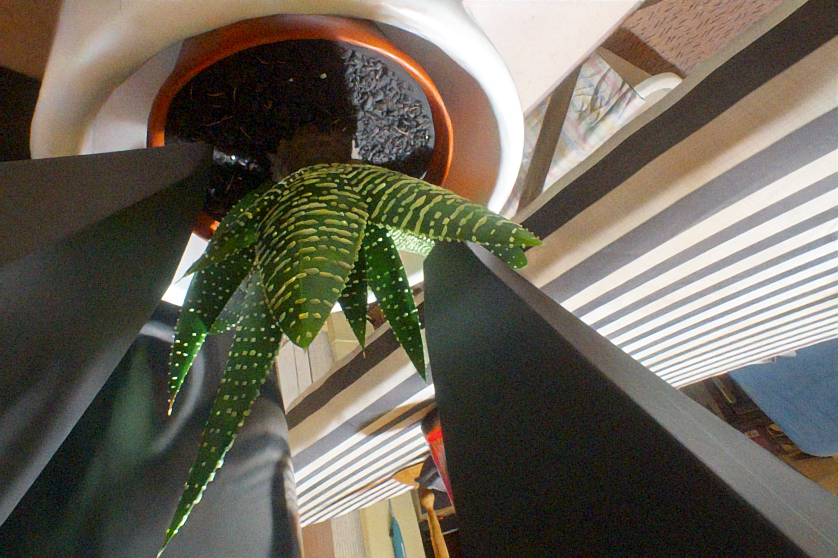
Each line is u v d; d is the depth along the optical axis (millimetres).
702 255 170
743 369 1723
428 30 57
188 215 53
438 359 65
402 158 94
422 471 394
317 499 428
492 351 55
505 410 51
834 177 143
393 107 83
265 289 52
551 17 134
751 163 131
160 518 74
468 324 60
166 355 89
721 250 170
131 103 94
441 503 1550
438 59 102
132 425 77
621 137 154
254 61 69
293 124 80
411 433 314
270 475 102
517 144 79
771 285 226
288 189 70
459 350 61
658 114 147
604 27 143
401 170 97
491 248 89
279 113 78
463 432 57
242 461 93
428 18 56
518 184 1045
